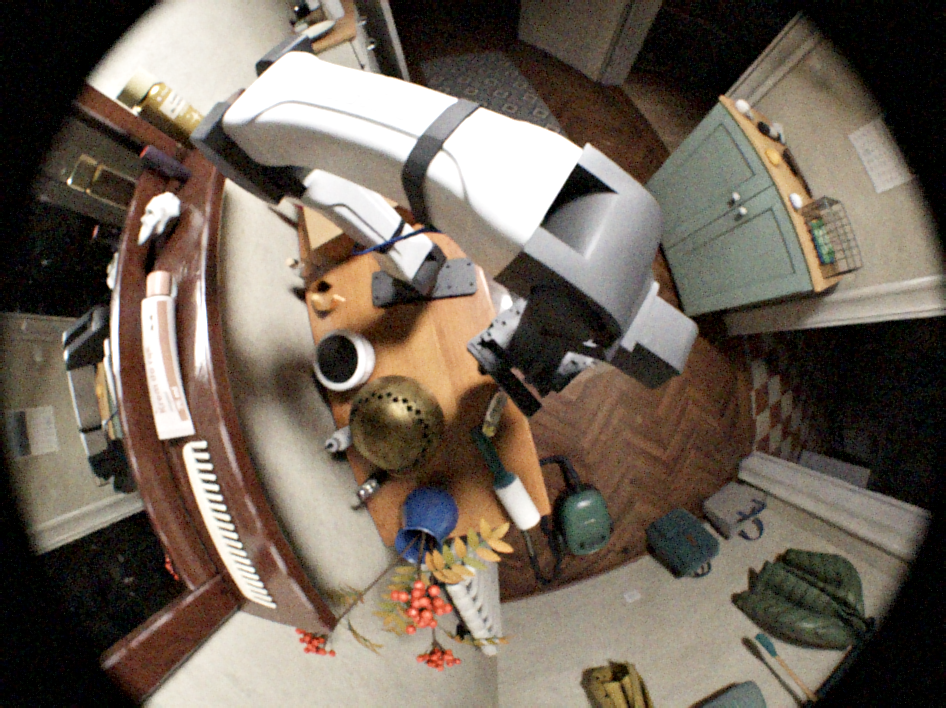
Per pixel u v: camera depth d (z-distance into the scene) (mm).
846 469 664
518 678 726
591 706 453
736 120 409
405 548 361
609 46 881
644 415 1307
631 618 874
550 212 117
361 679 234
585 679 615
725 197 676
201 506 141
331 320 516
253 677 96
